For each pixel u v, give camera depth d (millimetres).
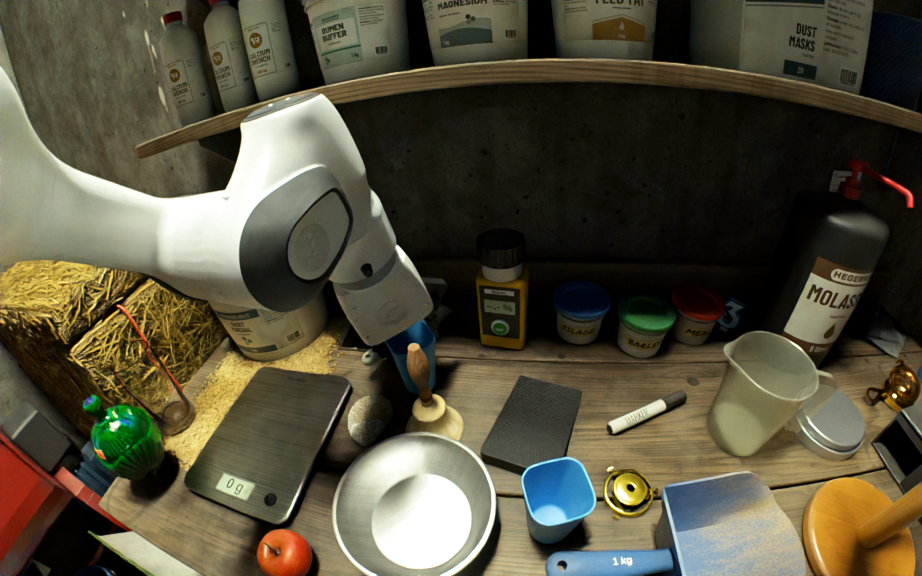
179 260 227
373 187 652
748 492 286
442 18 332
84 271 439
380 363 594
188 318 628
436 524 360
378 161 620
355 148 289
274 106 226
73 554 726
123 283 493
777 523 277
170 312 580
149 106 605
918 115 203
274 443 448
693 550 286
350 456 448
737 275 585
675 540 240
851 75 242
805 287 382
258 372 570
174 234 228
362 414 476
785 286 417
